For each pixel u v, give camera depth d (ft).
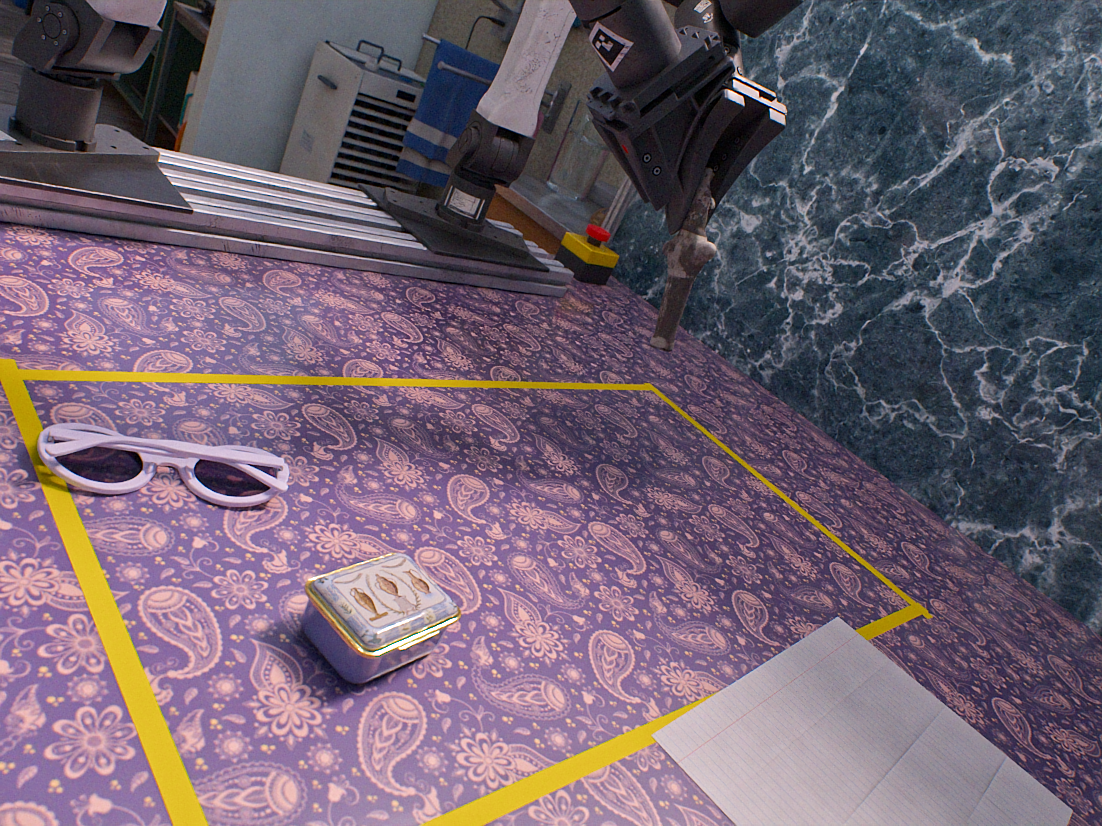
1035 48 3.293
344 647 1.430
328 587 1.469
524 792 1.413
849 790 1.768
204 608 1.467
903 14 3.648
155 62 11.190
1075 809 2.066
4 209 2.336
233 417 2.005
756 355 4.140
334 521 1.825
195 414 1.951
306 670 1.444
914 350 3.612
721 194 2.399
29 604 1.327
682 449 3.001
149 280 2.421
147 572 1.483
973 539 3.447
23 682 1.211
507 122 3.371
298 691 1.399
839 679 2.123
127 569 1.470
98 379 1.910
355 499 1.926
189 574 1.520
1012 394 3.347
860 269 3.778
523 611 1.830
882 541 3.042
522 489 2.283
